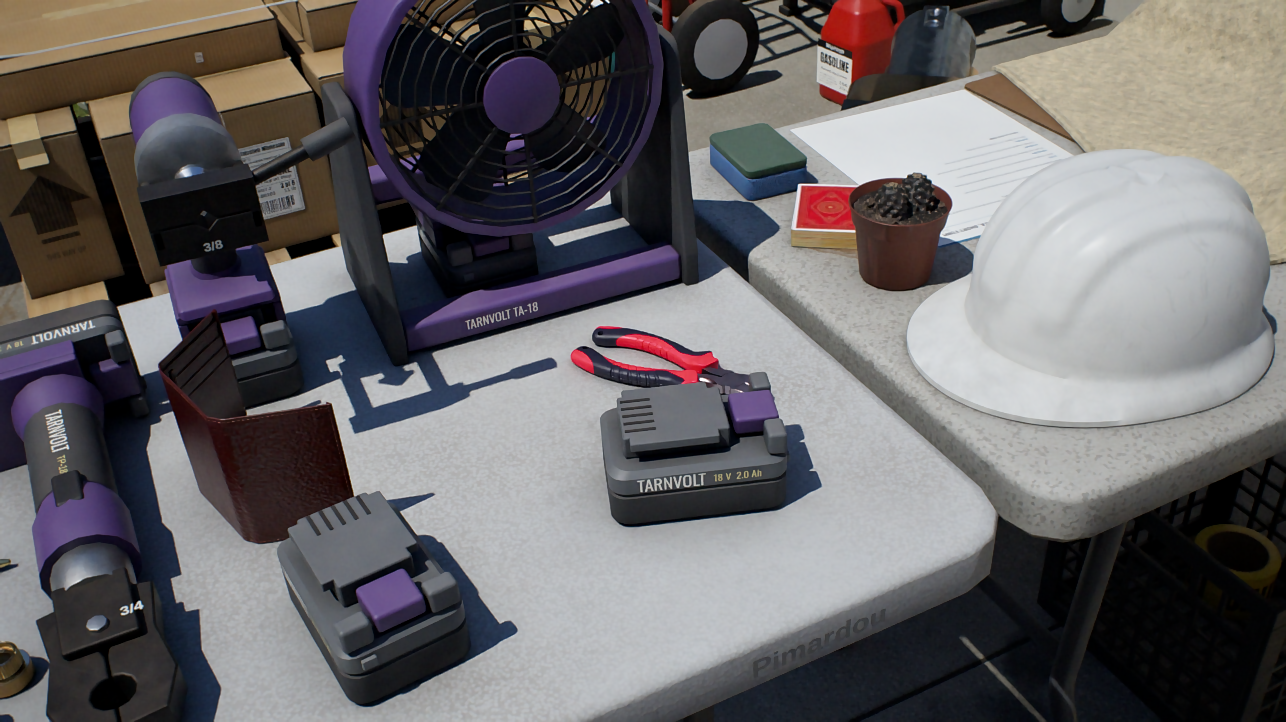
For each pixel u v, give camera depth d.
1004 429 0.893
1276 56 1.300
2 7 2.517
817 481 0.858
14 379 0.878
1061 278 0.876
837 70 3.100
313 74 2.377
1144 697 1.592
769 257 1.106
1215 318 0.878
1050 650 1.236
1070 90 1.346
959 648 1.689
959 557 0.799
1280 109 1.241
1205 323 0.876
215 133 0.825
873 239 1.025
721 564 0.798
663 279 1.066
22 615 0.792
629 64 1.010
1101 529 0.857
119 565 0.763
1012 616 1.278
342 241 1.091
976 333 0.953
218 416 0.894
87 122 3.041
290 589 0.768
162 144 0.813
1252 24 1.334
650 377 0.948
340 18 2.441
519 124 0.945
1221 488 1.808
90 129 3.052
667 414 0.824
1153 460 0.858
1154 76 1.365
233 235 0.789
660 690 0.726
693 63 3.145
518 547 0.820
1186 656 1.657
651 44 0.958
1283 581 1.753
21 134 2.199
